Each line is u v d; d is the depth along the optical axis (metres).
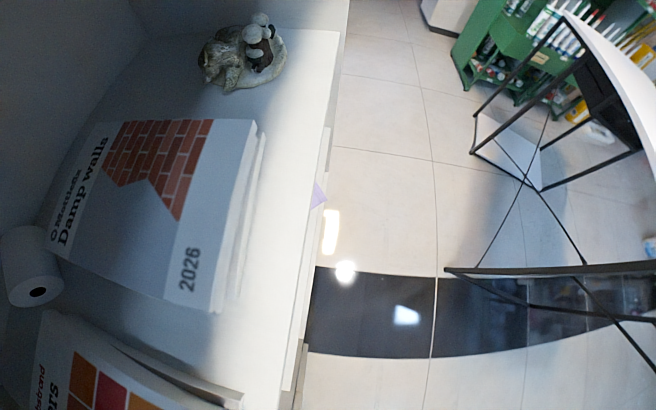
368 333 0.692
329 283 0.771
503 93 1.245
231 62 0.203
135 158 0.143
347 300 0.745
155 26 0.286
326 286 0.767
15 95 0.120
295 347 0.349
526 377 0.549
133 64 0.276
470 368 0.605
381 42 1.408
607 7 0.555
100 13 0.195
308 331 0.697
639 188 0.934
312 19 0.277
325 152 0.520
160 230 0.121
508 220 0.861
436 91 1.200
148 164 0.141
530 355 0.590
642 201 0.880
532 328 0.641
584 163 1.018
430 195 0.917
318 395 0.593
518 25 0.822
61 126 0.190
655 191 0.919
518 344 0.621
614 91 0.350
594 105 0.432
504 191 0.925
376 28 1.501
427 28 1.561
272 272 0.156
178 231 0.121
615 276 0.676
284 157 0.197
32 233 0.124
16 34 0.099
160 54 0.281
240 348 0.132
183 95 0.235
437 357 0.638
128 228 0.120
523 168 0.930
